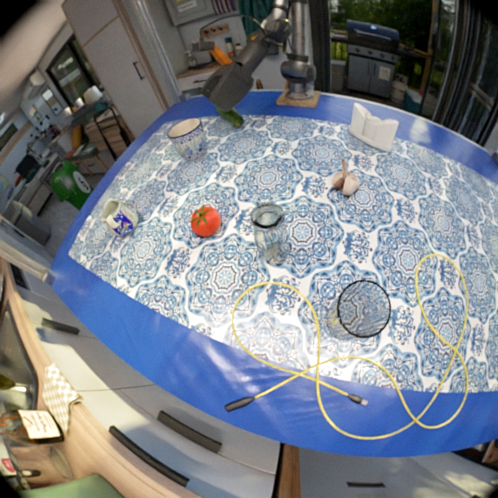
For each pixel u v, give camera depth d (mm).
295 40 389
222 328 315
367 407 222
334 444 205
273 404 252
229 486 180
